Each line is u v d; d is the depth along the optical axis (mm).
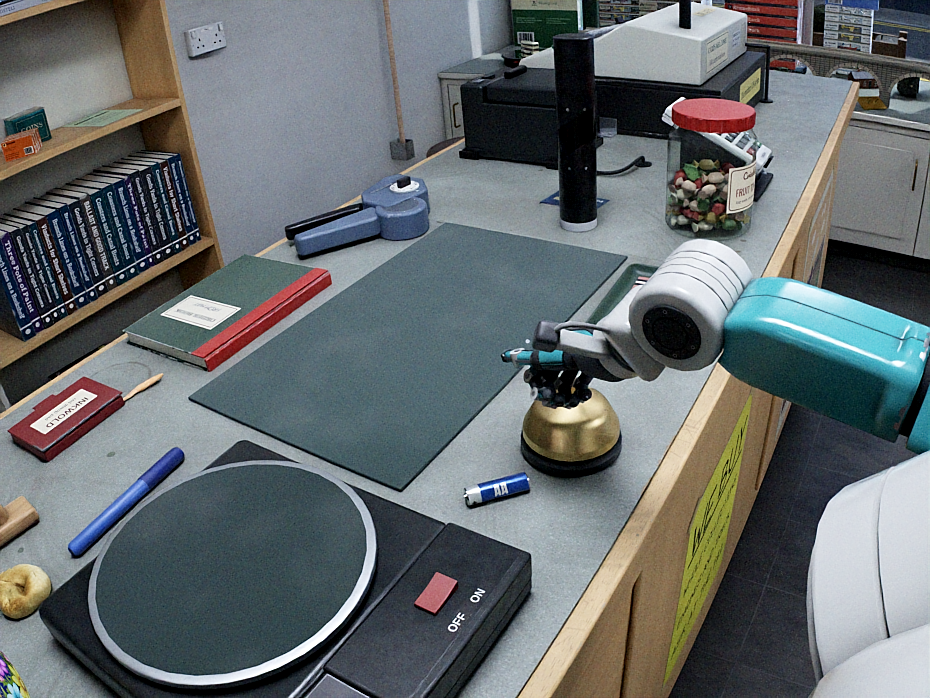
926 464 145
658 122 1284
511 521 551
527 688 428
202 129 2358
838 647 134
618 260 891
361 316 829
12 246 1673
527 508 561
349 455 627
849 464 1820
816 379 362
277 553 473
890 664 105
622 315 441
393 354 756
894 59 2462
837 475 1792
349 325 814
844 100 1499
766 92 1484
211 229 2190
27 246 1708
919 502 136
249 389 724
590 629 463
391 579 462
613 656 725
